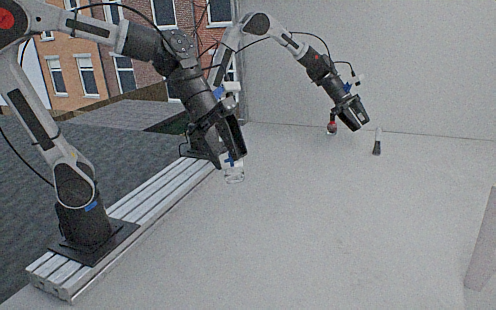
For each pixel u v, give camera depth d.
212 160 0.594
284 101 1.272
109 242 0.613
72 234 0.606
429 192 0.776
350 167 0.925
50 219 2.434
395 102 1.107
